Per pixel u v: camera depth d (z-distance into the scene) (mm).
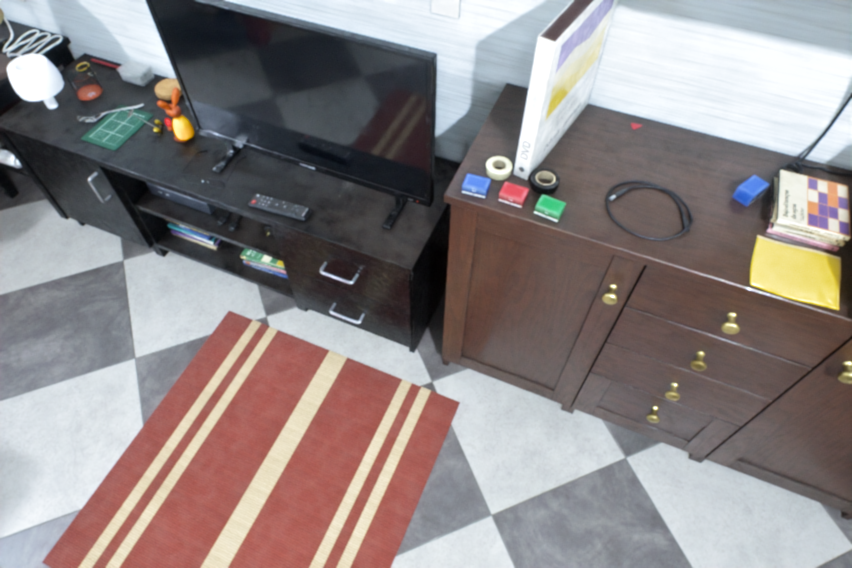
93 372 1830
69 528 1555
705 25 1125
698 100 1246
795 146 1237
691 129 1304
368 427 1718
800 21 1055
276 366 1836
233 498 1600
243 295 2001
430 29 1379
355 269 1574
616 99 1322
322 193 1593
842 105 1136
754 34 1102
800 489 1512
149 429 1716
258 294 2003
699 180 1198
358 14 1429
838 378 1090
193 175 1587
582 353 1438
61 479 1635
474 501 1598
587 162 1230
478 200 1167
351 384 1800
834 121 1158
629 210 1150
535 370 1609
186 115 1789
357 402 1765
